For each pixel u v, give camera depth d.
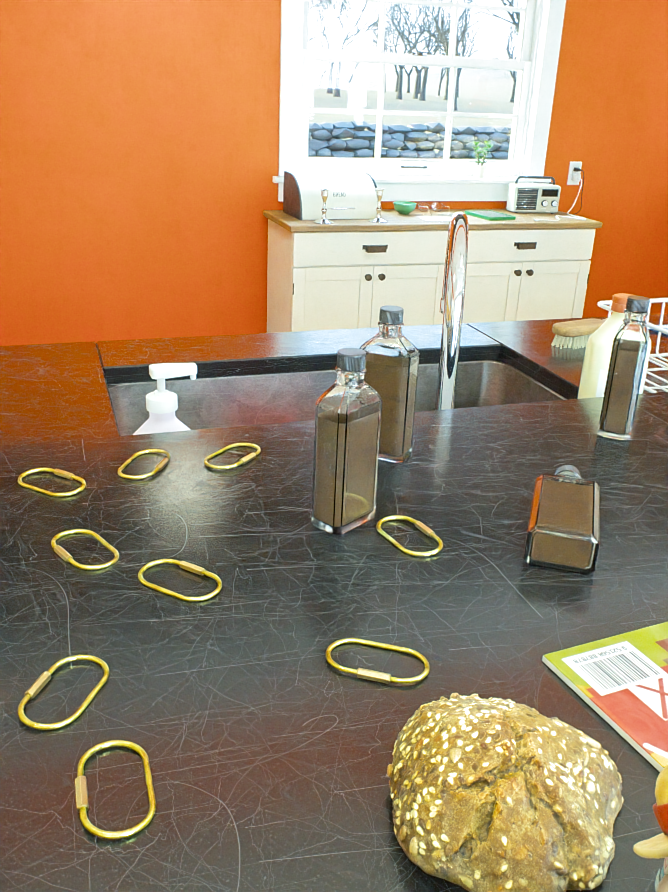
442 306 1.227
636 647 0.536
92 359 1.475
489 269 4.009
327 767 0.439
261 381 1.536
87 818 0.398
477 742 0.401
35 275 3.841
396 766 0.417
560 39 4.153
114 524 0.668
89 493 0.715
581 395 1.092
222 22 3.686
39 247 3.802
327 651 0.522
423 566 0.627
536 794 0.384
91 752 0.438
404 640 0.542
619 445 0.857
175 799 0.416
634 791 0.432
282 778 0.431
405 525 0.684
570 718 0.480
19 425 1.189
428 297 3.979
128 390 1.467
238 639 0.536
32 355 1.484
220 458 0.791
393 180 4.128
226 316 4.183
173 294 4.063
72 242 3.836
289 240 3.727
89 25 3.537
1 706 0.472
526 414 0.929
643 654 0.529
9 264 3.790
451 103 4.174
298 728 0.465
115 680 0.496
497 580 0.612
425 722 0.426
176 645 0.528
